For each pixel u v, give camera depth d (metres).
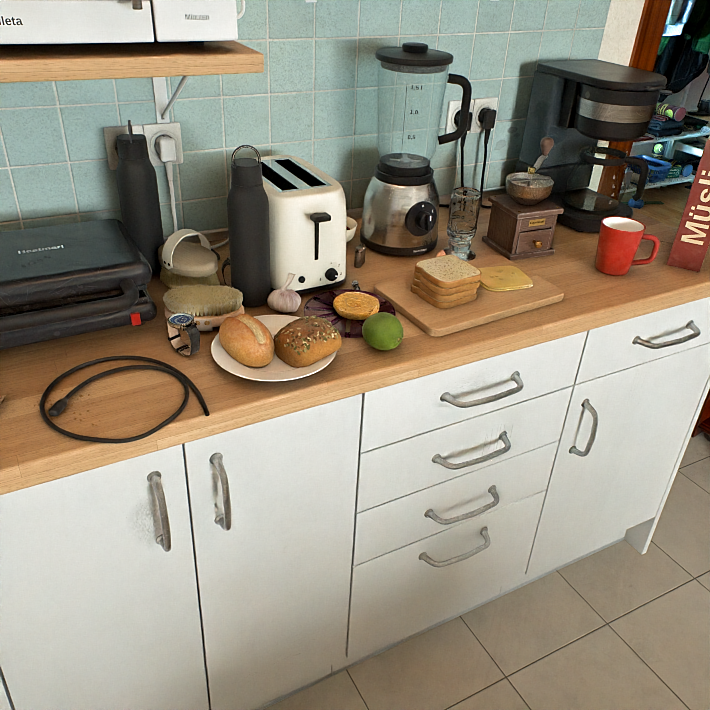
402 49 1.316
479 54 1.594
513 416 1.358
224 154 1.418
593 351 1.380
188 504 1.080
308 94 1.442
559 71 1.551
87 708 1.175
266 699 1.541
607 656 1.704
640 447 1.669
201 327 1.148
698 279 1.426
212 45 0.992
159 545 1.073
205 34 0.924
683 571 1.942
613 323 1.365
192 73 0.926
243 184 1.122
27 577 0.982
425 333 1.190
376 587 1.420
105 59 0.869
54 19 0.836
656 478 1.791
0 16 0.810
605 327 1.359
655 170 4.351
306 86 1.432
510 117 1.725
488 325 1.223
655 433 1.670
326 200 1.217
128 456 0.936
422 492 1.336
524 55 1.655
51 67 0.846
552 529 1.660
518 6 1.582
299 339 1.051
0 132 1.210
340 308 1.204
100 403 0.980
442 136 1.398
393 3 1.436
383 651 1.682
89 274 1.070
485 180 1.786
